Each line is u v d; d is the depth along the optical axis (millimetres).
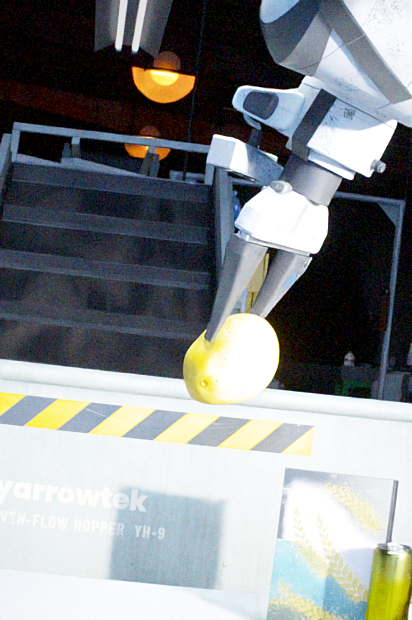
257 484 1815
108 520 1790
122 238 3769
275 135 23566
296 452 1821
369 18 818
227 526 1809
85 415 1788
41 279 3531
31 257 3552
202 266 3713
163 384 1790
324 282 29390
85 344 3320
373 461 1834
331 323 27798
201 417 1807
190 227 3795
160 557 1797
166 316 3480
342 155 942
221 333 987
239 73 17341
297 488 1458
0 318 3352
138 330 3397
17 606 1415
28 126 6020
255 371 984
